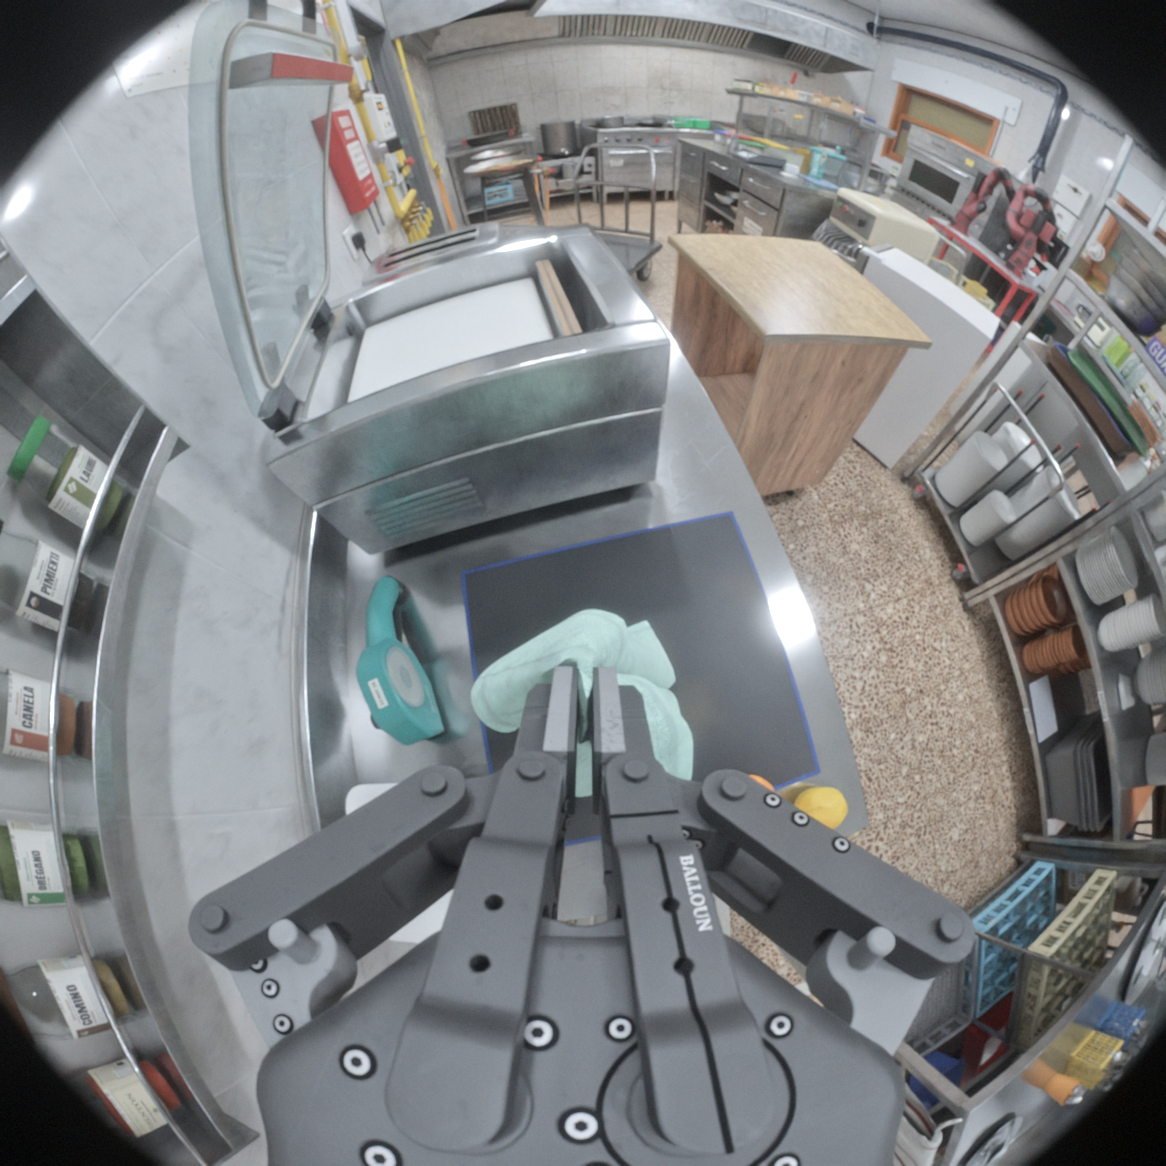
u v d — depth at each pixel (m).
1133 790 0.419
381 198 0.787
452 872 0.066
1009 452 1.023
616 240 1.954
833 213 1.245
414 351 0.419
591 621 0.138
